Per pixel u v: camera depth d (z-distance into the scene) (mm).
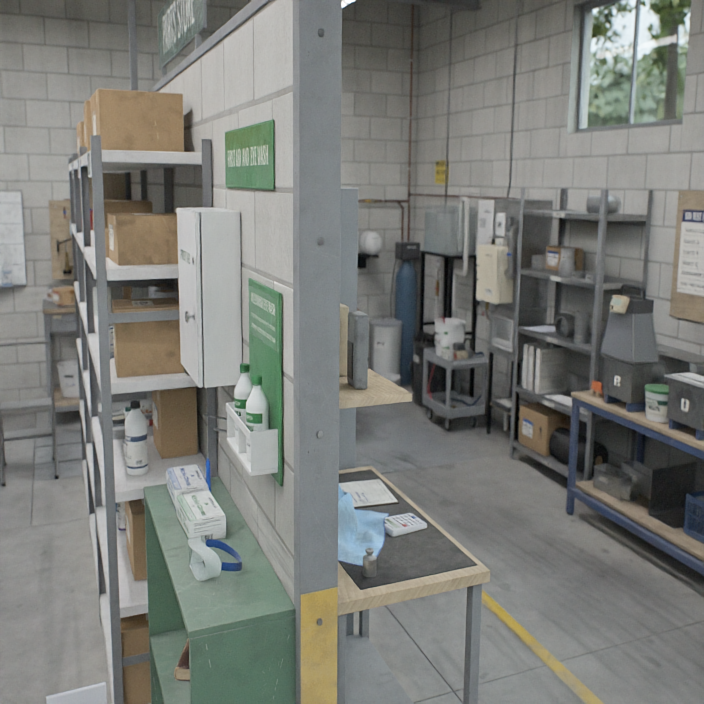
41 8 6856
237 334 2462
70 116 7079
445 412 6816
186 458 3176
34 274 7154
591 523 5070
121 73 7196
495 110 6991
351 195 2873
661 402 4439
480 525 5019
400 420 7222
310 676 2023
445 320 7203
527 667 3547
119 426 3469
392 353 8007
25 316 7175
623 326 4648
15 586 4194
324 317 1894
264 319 2156
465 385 7745
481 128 7231
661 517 4667
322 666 2033
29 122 6950
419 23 8306
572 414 5105
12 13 6773
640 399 4654
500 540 4811
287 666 2041
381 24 8137
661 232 5165
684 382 4221
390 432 6870
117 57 7162
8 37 6786
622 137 5470
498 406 6648
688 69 4883
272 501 2220
